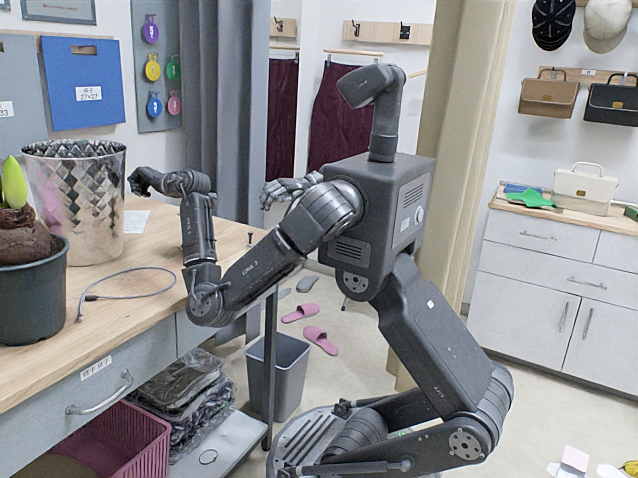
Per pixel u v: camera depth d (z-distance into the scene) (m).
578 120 2.271
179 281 1.185
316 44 2.782
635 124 2.079
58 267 0.902
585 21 2.046
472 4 1.454
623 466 1.807
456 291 1.828
